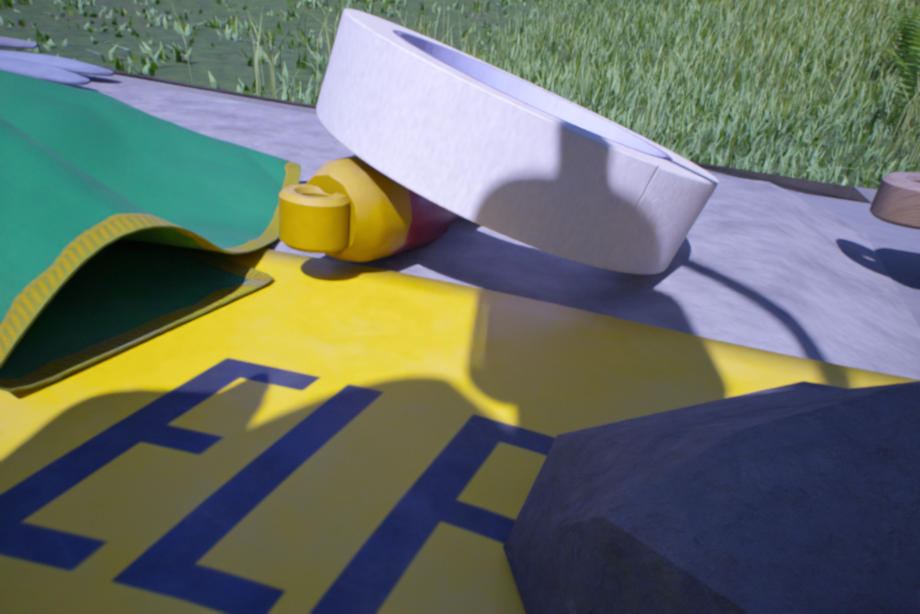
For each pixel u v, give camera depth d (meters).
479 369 0.120
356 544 0.081
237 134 0.281
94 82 0.363
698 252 0.189
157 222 0.115
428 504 0.088
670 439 0.062
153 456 0.093
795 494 0.052
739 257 0.187
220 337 0.124
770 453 0.054
